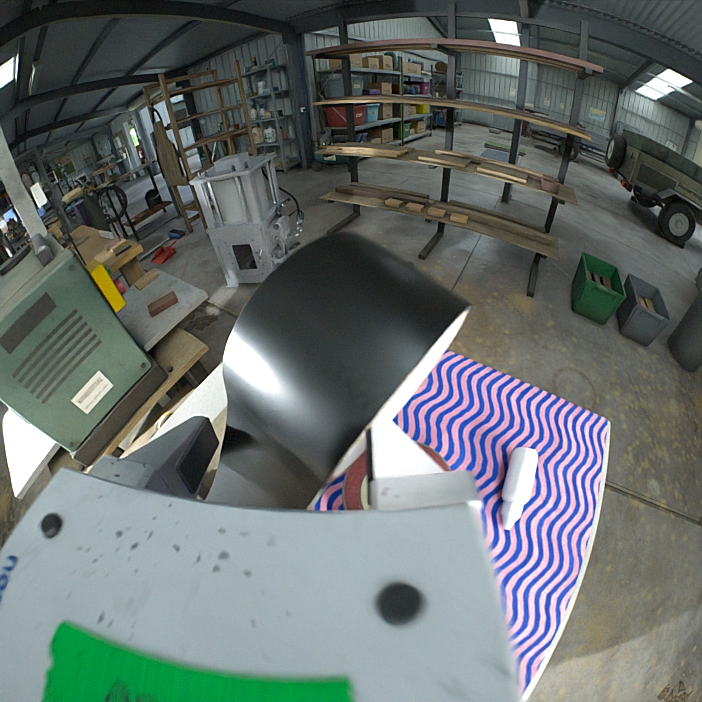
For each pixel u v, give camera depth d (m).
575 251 2.190
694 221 2.036
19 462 0.379
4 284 0.342
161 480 0.069
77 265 0.338
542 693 0.404
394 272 0.065
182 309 0.667
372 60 3.244
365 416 0.052
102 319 0.414
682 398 1.090
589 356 1.412
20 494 0.335
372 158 4.301
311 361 0.056
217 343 1.699
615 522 0.803
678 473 0.824
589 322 1.591
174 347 0.666
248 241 1.761
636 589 0.561
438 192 3.080
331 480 0.076
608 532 0.785
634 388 1.219
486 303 1.761
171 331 0.707
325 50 1.292
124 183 7.204
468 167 1.548
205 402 0.391
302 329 0.058
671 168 1.997
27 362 0.296
